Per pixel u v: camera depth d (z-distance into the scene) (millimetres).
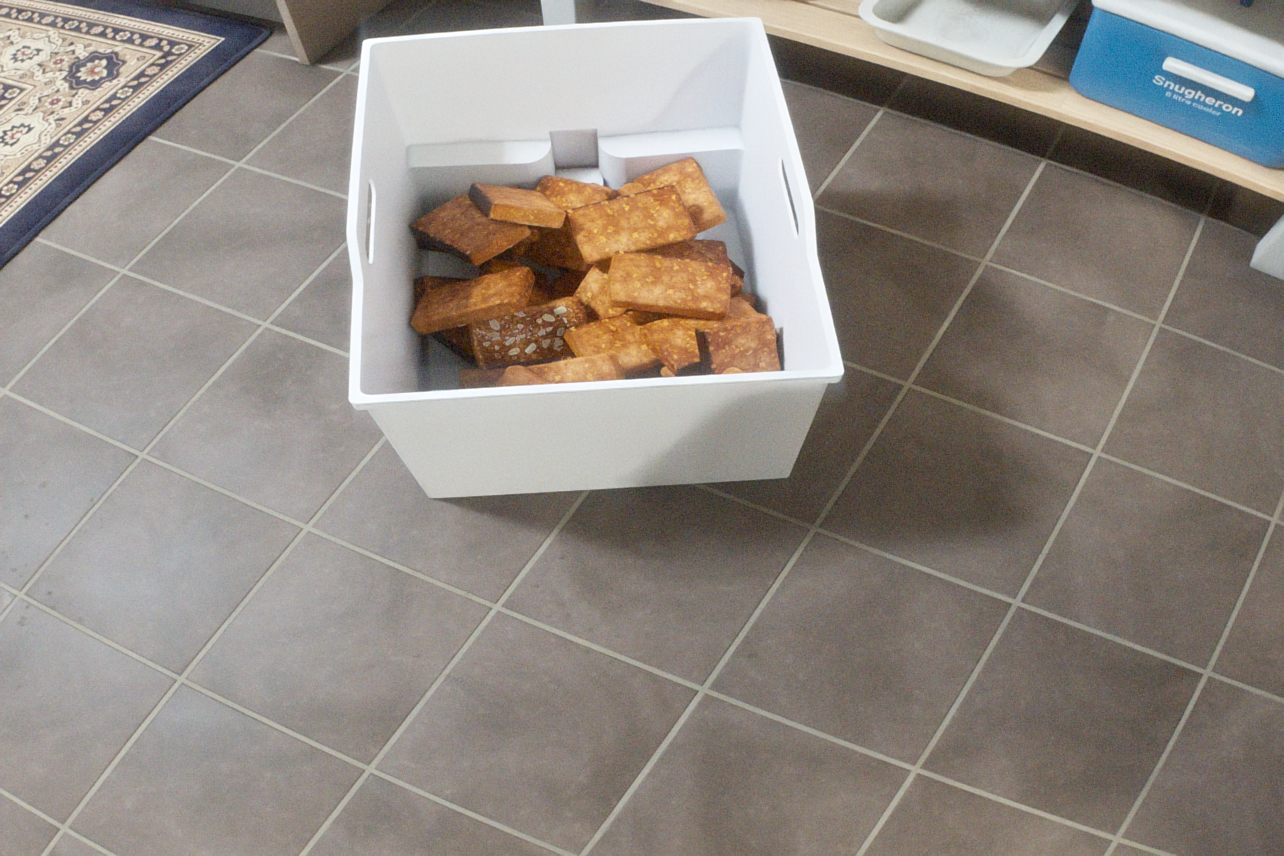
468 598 1009
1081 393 1093
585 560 1023
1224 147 1053
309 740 949
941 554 1017
